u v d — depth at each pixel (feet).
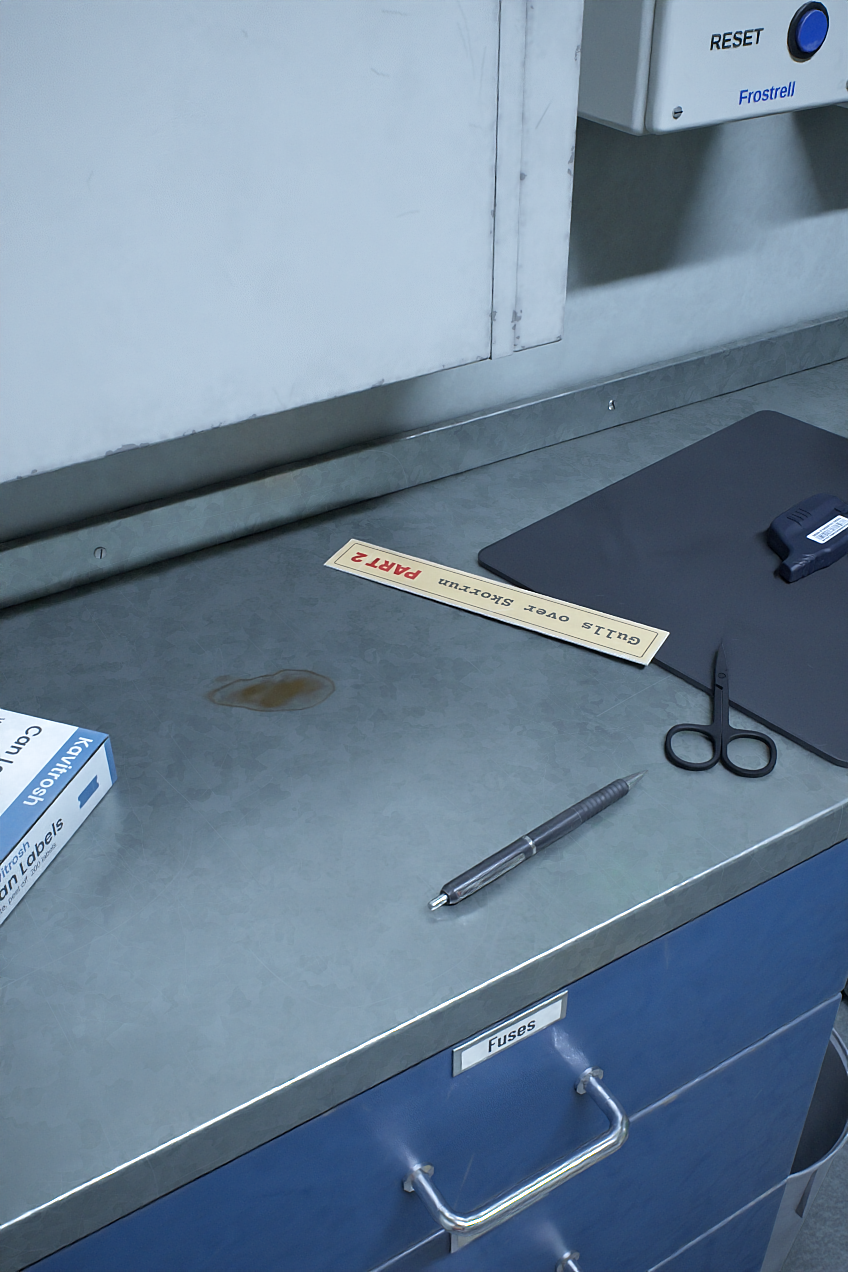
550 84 2.090
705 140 2.877
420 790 2.052
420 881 1.888
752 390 3.308
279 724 2.193
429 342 2.225
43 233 1.778
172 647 2.382
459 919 1.827
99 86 1.718
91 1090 1.597
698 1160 2.489
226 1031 1.670
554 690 2.266
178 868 1.913
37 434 1.925
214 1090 1.596
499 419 2.920
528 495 2.853
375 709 2.225
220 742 2.154
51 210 1.768
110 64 1.711
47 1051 1.645
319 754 2.127
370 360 2.178
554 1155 2.136
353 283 2.084
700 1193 2.585
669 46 2.243
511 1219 2.174
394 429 2.824
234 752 2.132
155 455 2.539
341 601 2.506
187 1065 1.627
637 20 2.262
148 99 1.761
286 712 2.220
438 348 2.241
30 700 2.252
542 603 2.462
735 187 2.997
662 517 2.739
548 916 1.830
